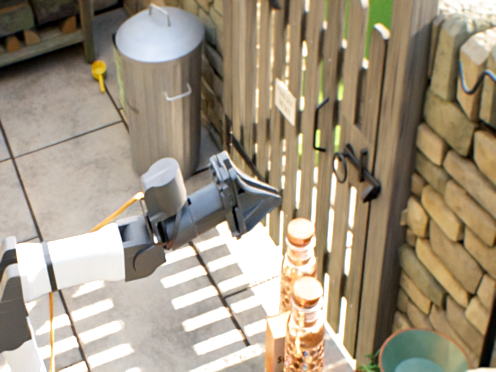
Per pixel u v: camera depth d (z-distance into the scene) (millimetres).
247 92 3149
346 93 2436
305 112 2718
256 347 1824
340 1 2359
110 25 4723
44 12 4354
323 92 2568
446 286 2289
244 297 3140
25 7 4350
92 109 4149
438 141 2184
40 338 3112
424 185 2292
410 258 2422
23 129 4095
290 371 1576
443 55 2078
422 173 2282
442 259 2279
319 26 2511
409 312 2520
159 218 1329
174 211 1325
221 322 3063
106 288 3257
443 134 2162
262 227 3398
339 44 2427
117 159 3838
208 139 3863
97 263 1346
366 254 2530
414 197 2357
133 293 3220
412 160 2295
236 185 1342
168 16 3369
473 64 1978
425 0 2049
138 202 3604
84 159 3867
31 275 1321
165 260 1357
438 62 2098
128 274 1362
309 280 1503
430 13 2074
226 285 3193
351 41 2348
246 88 3150
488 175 2029
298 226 1609
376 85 2274
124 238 1369
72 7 4370
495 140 2003
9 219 3623
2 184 3805
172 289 3211
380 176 2353
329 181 2672
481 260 2122
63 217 3591
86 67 4436
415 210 2338
